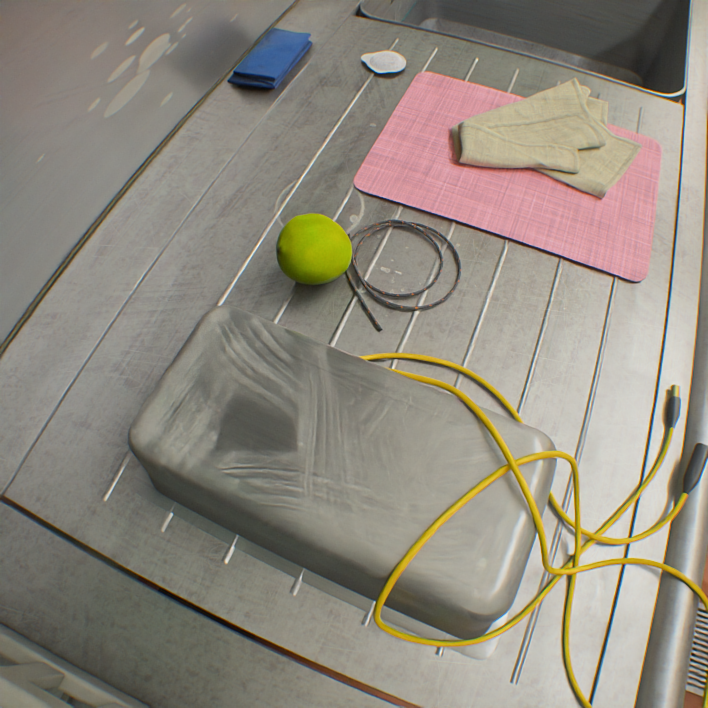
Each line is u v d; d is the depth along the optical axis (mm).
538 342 501
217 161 612
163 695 362
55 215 508
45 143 461
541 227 563
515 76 697
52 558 408
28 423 460
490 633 380
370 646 381
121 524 423
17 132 427
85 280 534
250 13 689
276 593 400
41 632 381
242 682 368
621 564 405
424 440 354
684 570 387
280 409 365
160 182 598
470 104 660
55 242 521
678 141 642
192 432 357
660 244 559
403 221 560
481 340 503
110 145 545
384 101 667
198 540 418
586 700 353
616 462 446
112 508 429
